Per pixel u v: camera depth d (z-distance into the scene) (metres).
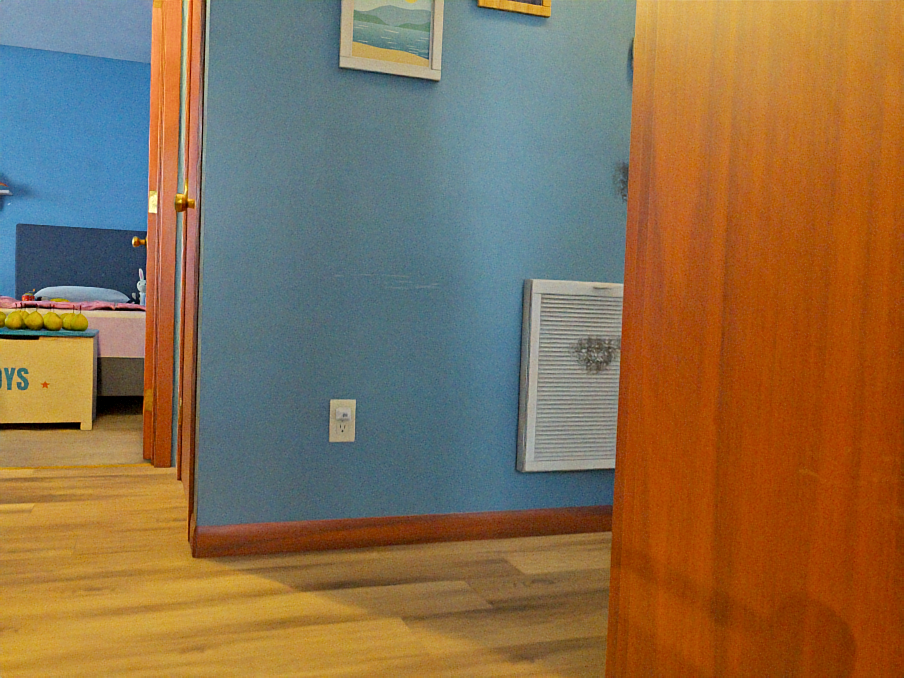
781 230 0.946
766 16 0.976
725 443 1.029
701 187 1.084
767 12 0.974
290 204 2.181
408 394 2.320
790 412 0.927
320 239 2.213
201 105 2.227
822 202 0.889
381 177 2.260
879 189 0.820
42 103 6.117
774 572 0.945
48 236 6.112
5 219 6.075
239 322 2.152
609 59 2.479
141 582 1.944
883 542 0.807
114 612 1.753
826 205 0.884
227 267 2.135
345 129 2.220
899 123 0.799
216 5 2.091
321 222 2.211
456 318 2.357
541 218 2.431
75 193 6.226
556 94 2.426
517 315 2.421
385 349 2.290
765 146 0.973
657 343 1.170
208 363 2.131
